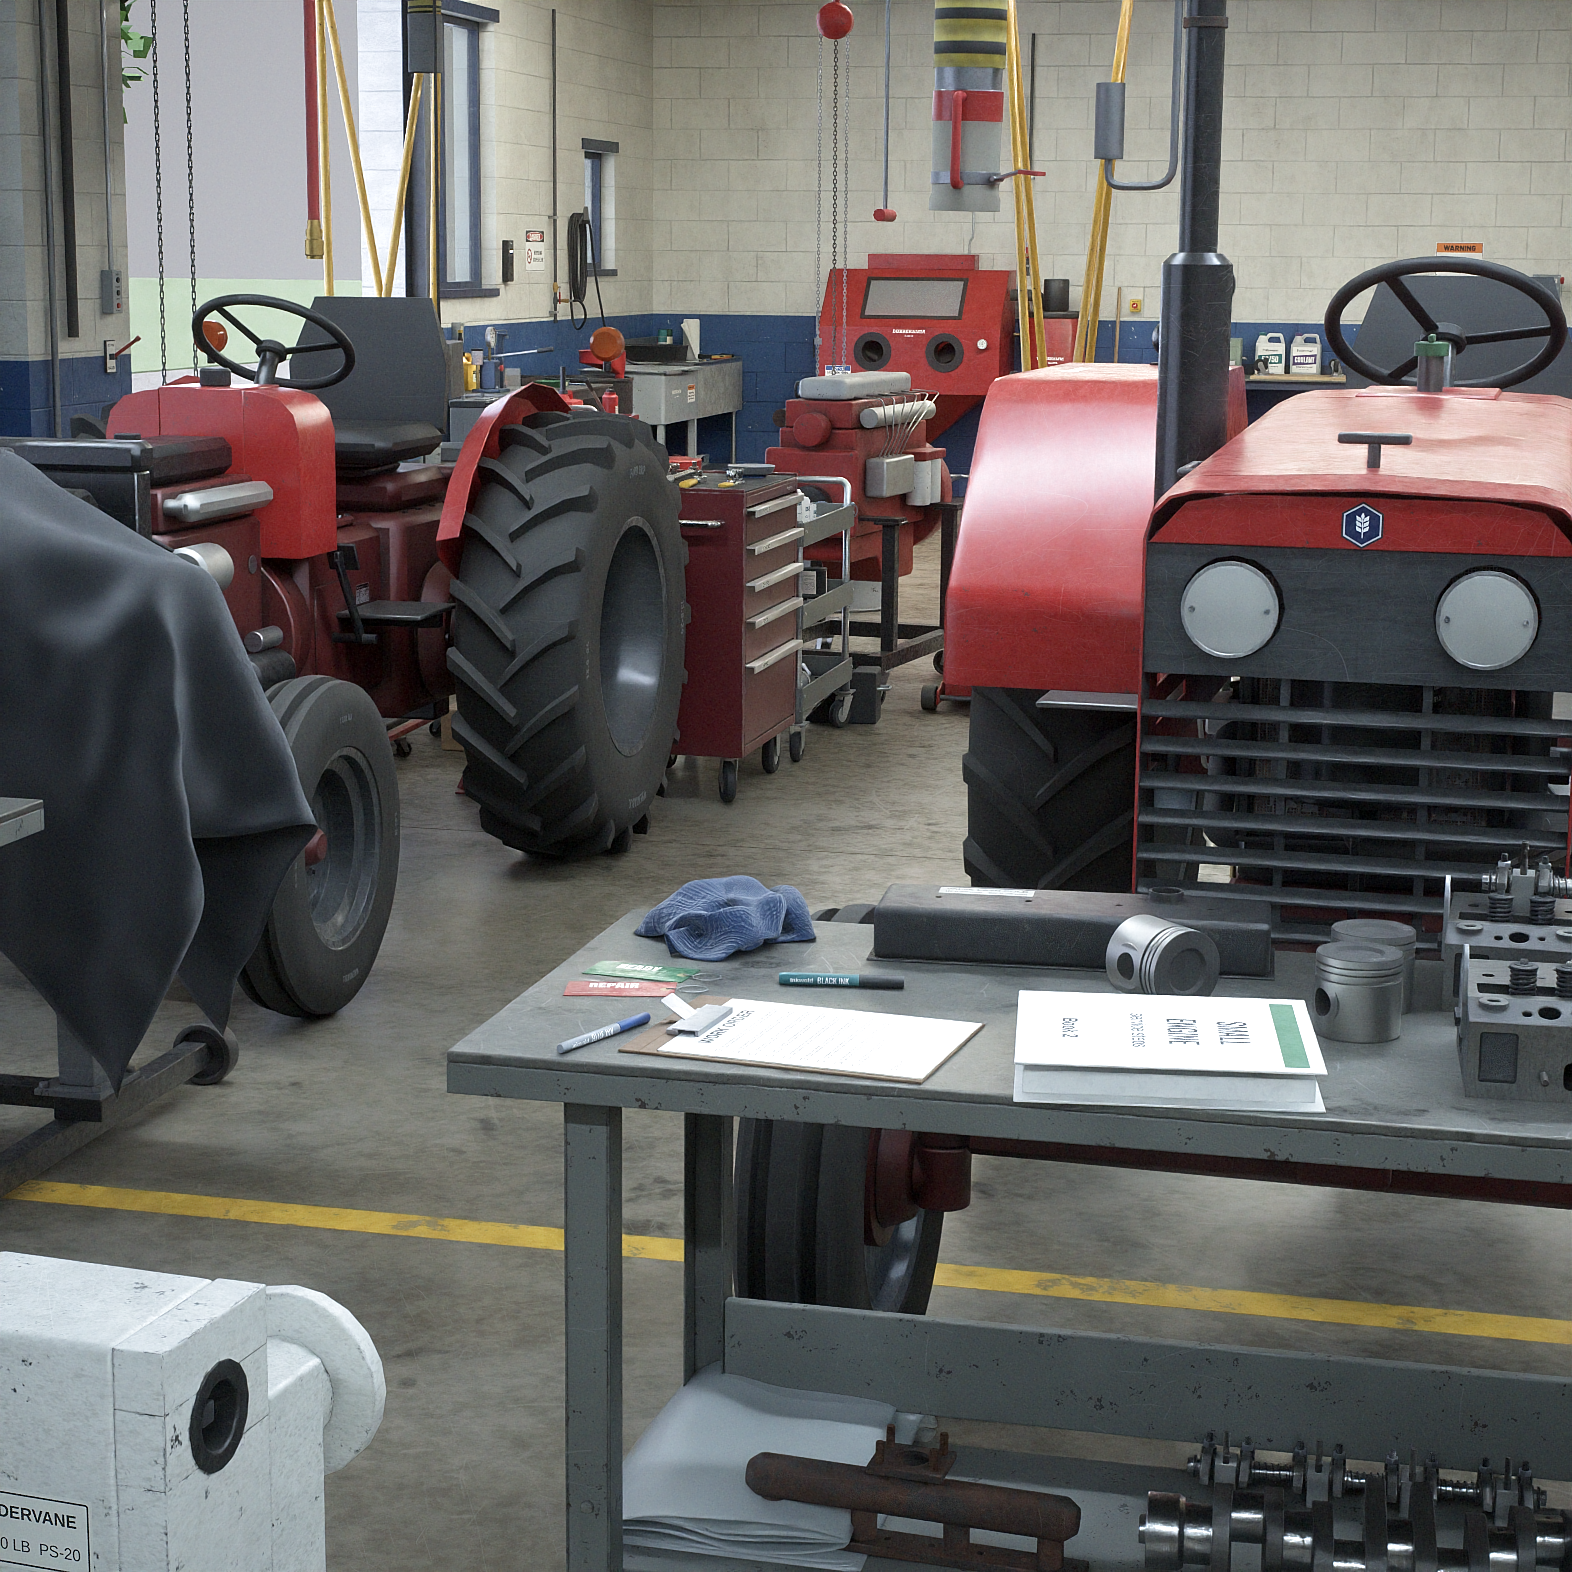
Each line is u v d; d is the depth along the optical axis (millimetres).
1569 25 18027
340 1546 3667
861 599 13193
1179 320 4364
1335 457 3661
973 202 4865
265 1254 4724
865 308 18820
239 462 6847
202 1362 1517
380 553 7593
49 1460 1510
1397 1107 2729
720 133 19407
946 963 3259
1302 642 3446
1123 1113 2737
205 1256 4712
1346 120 18442
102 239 11309
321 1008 6086
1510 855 3672
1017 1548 3141
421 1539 3689
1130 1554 3129
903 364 18727
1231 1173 3861
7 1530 1526
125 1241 4779
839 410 10381
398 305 7846
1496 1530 2984
